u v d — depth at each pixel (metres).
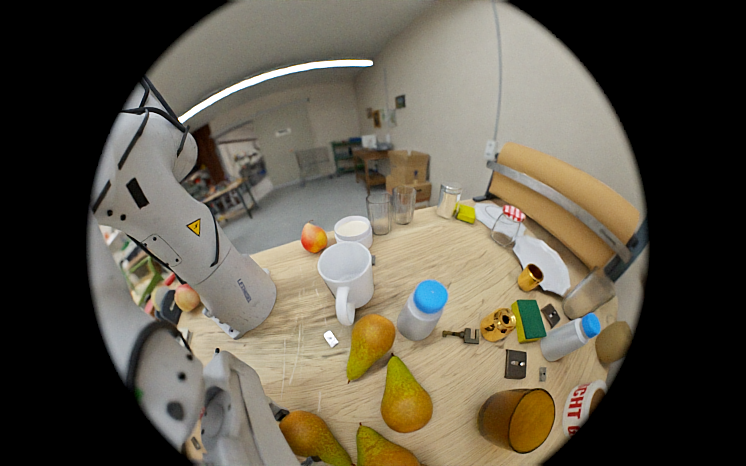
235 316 0.188
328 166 3.995
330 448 0.070
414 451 0.073
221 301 0.166
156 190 0.054
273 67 1.130
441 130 1.201
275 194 3.483
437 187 1.632
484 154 0.888
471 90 0.665
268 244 1.829
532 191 0.293
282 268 0.336
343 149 3.803
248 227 2.296
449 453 0.059
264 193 3.794
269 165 3.299
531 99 0.324
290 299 0.270
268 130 2.706
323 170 4.024
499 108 0.559
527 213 0.334
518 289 0.223
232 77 0.873
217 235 0.157
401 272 0.302
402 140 1.940
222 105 1.509
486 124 0.736
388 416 0.094
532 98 0.314
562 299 0.165
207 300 0.153
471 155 1.015
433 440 0.081
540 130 0.390
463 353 0.168
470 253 0.319
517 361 0.128
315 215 2.274
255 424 0.050
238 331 0.200
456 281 0.269
